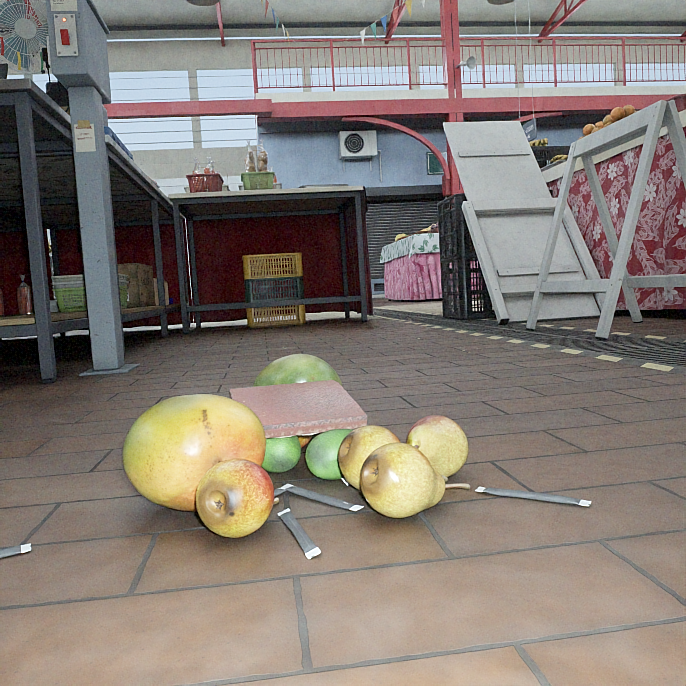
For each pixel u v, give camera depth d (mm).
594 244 3342
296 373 883
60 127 2047
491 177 3636
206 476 551
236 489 533
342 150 13570
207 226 4790
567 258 3341
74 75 1839
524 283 3228
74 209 4057
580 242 3348
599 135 2366
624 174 3034
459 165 3672
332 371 921
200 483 552
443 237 3902
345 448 650
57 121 2019
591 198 3351
